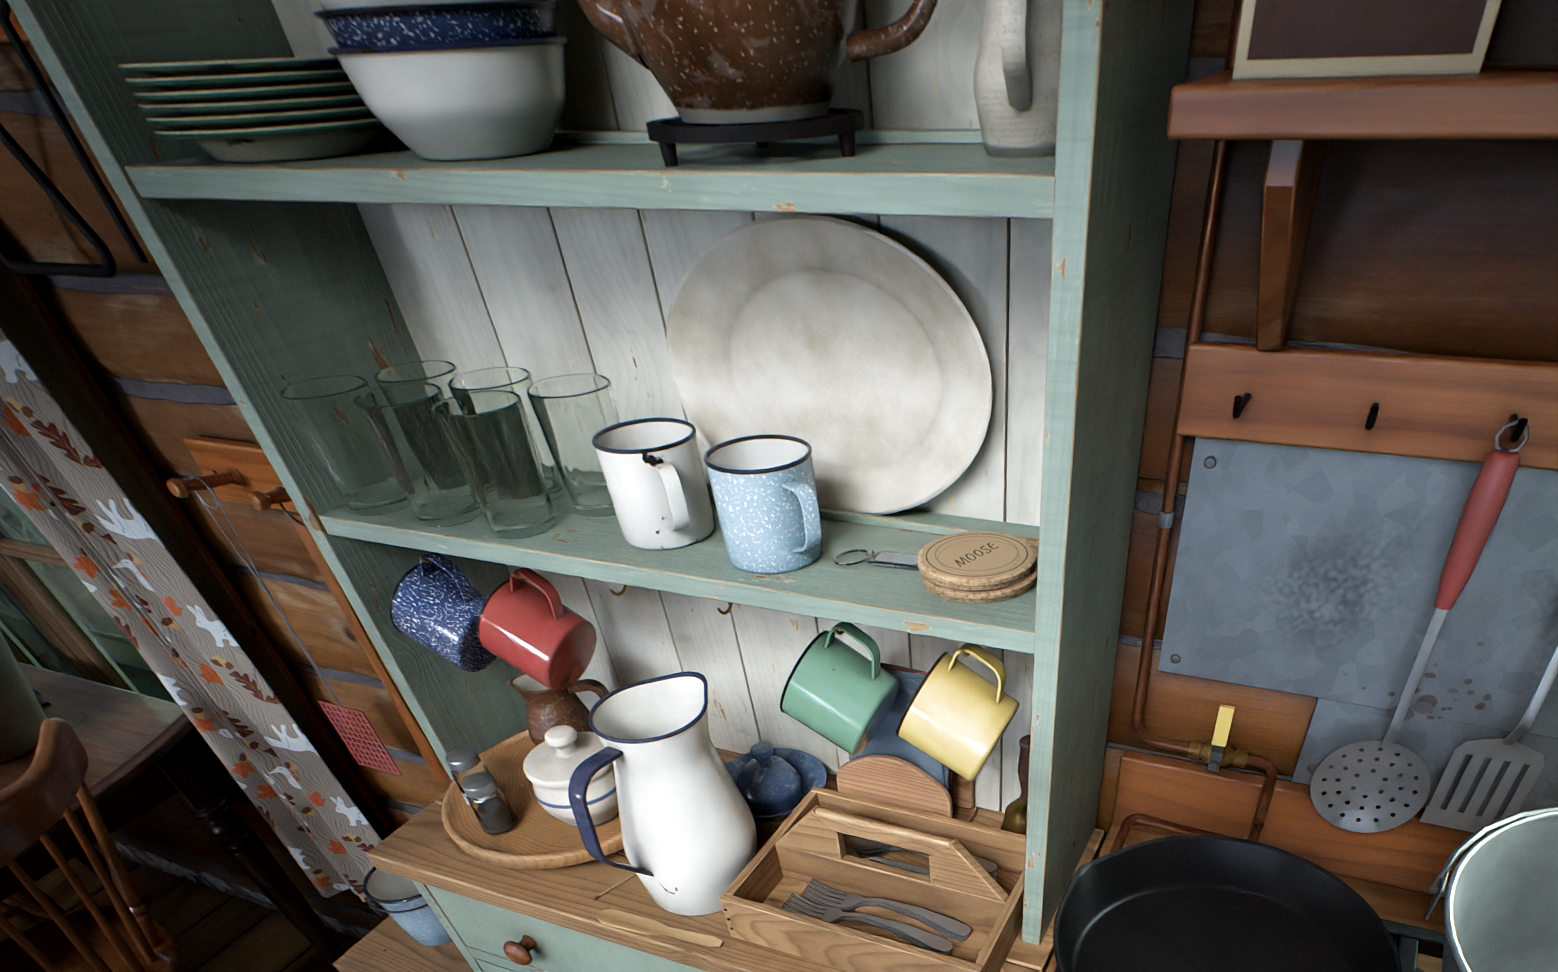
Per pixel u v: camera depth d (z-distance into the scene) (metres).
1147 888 0.729
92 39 0.612
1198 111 0.432
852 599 0.676
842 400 0.741
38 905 1.931
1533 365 0.567
